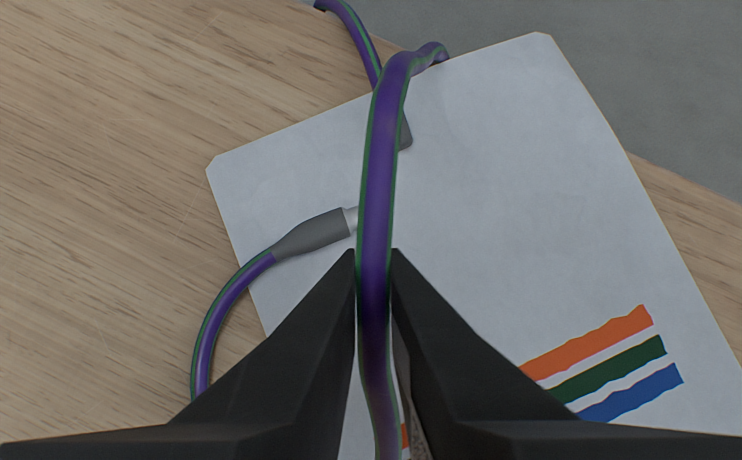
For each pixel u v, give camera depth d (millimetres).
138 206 255
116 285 247
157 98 266
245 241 250
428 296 103
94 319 244
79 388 238
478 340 89
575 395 240
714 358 244
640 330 247
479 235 254
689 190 262
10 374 238
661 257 253
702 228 258
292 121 265
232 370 83
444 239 253
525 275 251
